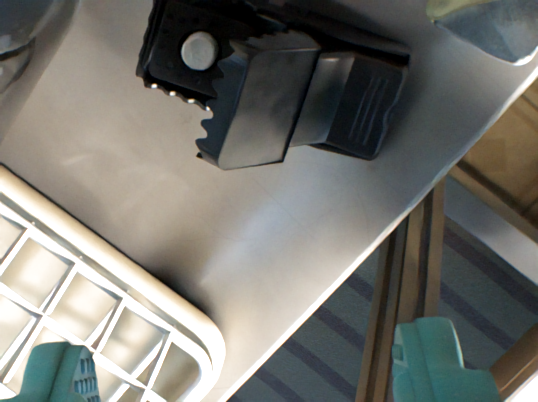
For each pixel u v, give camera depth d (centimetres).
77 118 47.8
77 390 21.4
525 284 130.5
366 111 42.4
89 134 48.0
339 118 42.8
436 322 21.3
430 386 19.3
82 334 52.5
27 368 21.9
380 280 95.6
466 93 42.8
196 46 42.7
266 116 40.3
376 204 46.0
